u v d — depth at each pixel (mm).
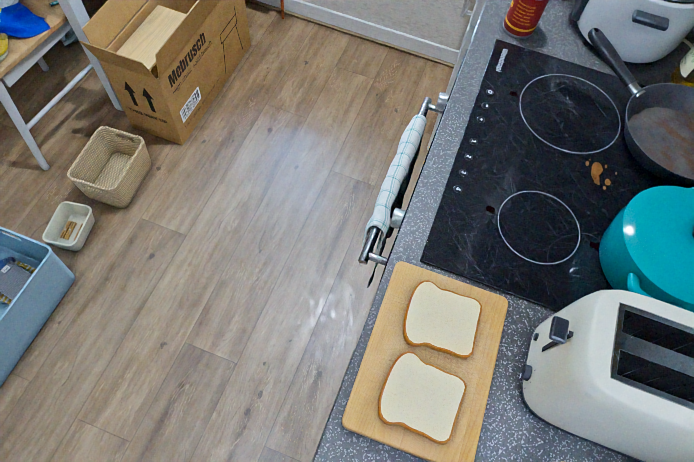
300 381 1644
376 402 732
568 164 975
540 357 731
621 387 596
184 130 2009
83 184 1773
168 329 1694
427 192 931
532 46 1128
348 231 1910
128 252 1812
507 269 862
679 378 625
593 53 1131
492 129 1002
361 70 2295
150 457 1514
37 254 1694
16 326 1536
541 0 1048
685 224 787
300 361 1674
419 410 718
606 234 864
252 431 1565
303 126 2126
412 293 800
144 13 1883
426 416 715
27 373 1600
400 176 1160
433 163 962
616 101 1059
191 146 2041
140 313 1713
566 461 733
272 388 1628
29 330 1606
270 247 1858
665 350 620
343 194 1984
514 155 976
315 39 2366
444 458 704
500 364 792
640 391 595
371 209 1961
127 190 1848
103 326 1684
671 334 653
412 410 718
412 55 2360
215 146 2049
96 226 1851
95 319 1693
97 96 2127
